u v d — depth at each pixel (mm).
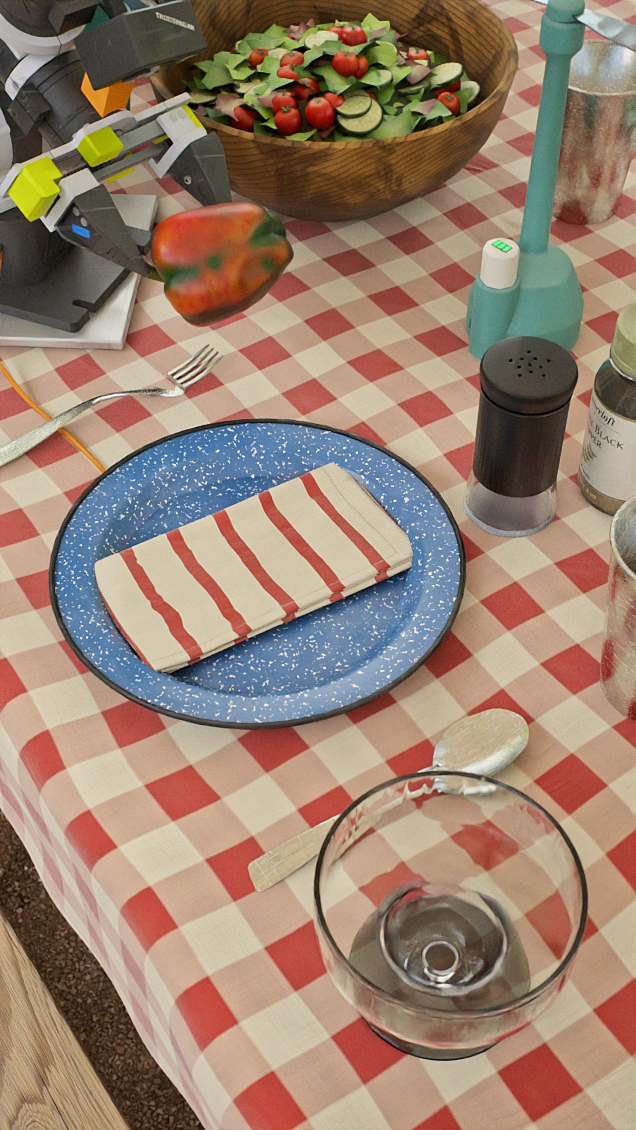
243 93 1088
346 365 1003
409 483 891
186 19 833
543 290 965
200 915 700
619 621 735
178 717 762
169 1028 714
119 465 900
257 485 912
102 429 956
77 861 753
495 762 761
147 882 712
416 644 800
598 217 1118
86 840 735
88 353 1012
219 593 837
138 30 799
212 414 967
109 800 746
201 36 843
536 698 799
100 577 841
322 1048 656
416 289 1065
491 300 959
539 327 977
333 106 1052
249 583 843
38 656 815
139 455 908
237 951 689
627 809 748
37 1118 928
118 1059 1417
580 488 907
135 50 797
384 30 1155
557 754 772
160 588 839
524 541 883
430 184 1058
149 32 806
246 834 735
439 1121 634
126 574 841
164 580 844
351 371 998
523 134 1219
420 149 1009
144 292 1063
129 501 885
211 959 685
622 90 1096
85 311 1012
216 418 964
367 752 773
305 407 972
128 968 761
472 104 1110
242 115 1066
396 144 995
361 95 1059
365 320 1039
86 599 825
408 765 767
